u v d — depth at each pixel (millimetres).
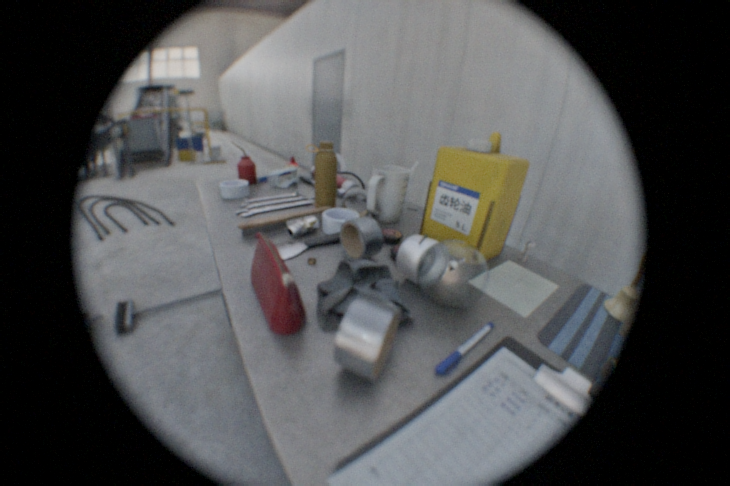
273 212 777
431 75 2407
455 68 2173
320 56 4073
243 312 388
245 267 499
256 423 935
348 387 291
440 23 2158
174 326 1336
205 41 13786
